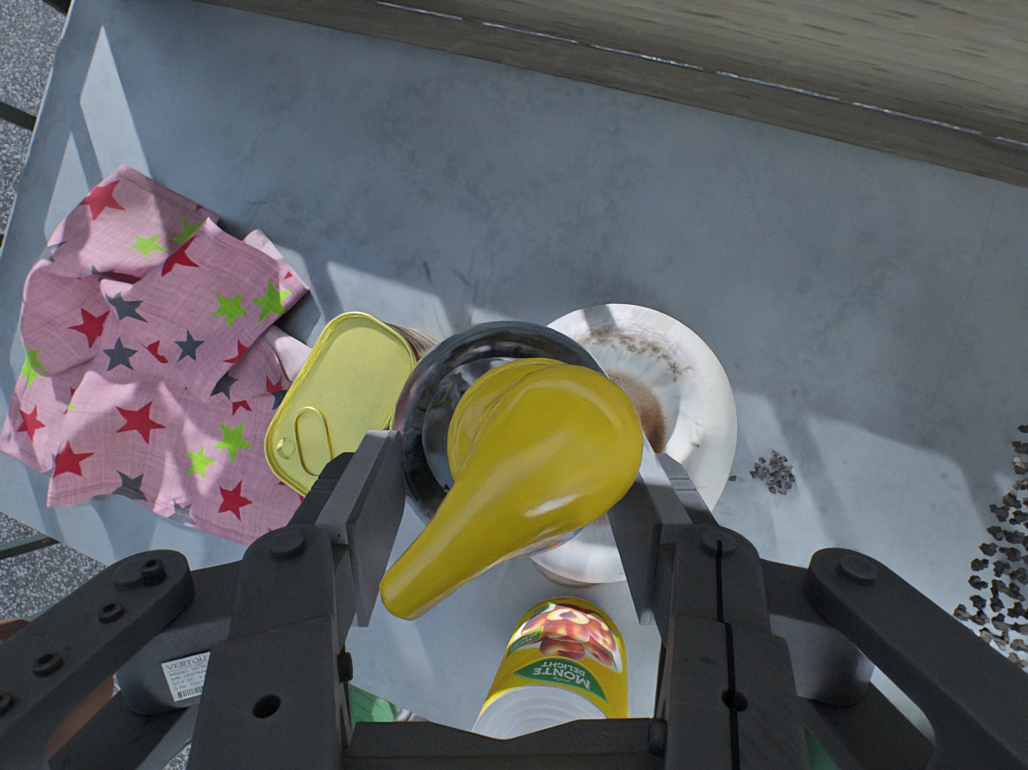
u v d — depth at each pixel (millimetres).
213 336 365
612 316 284
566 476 59
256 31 377
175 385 382
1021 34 221
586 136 334
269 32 375
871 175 304
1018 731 51
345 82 364
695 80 324
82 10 406
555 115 337
